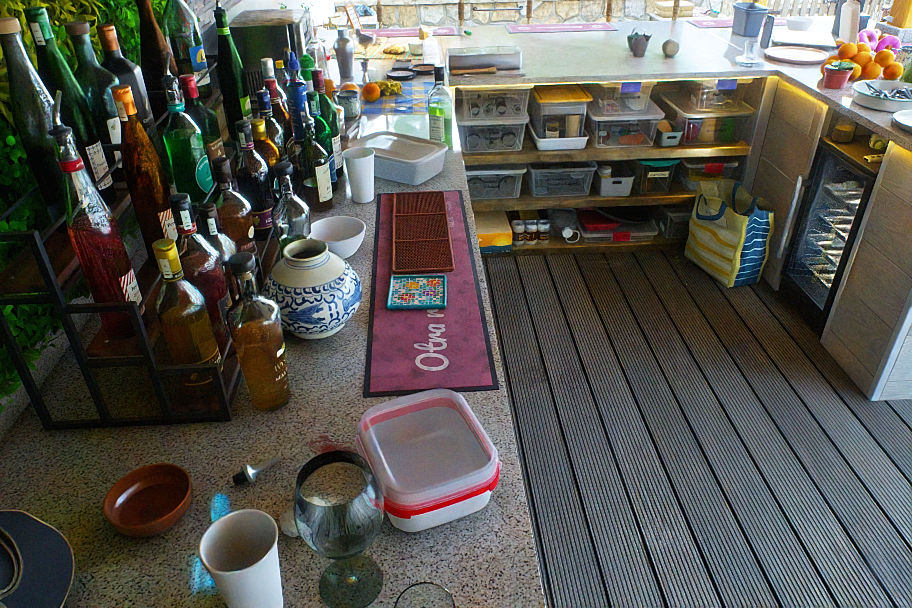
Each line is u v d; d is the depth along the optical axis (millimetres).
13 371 1127
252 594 781
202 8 2244
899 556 1969
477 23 6283
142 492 1011
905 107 2461
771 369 2702
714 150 3251
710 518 2095
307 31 2562
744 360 2753
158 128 1596
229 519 813
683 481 2221
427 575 892
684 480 2224
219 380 1098
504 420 1139
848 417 2462
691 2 6276
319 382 1231
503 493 1006
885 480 2210
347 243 1563
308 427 1132
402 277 1520
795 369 2700
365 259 1616
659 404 2538
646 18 6339
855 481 2209
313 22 4725
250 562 855
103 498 1011
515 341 2888
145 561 917
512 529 952
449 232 1701
